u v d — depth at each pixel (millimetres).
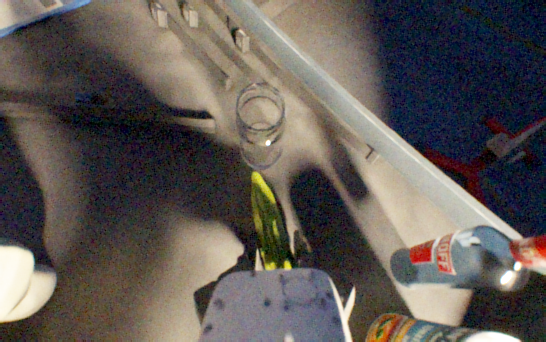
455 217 290
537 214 1295
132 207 268
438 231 287
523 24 1949
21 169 276
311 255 202
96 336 221
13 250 198
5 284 193
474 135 1480
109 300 232
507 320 256
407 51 1755
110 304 230
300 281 155
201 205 275
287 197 288
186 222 266
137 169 287
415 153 289
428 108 1545
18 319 223
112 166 286
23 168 277
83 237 252
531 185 1364
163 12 371
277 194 289
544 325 232
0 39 345
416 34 1838
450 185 274
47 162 281
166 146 303
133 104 324
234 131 321
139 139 303
